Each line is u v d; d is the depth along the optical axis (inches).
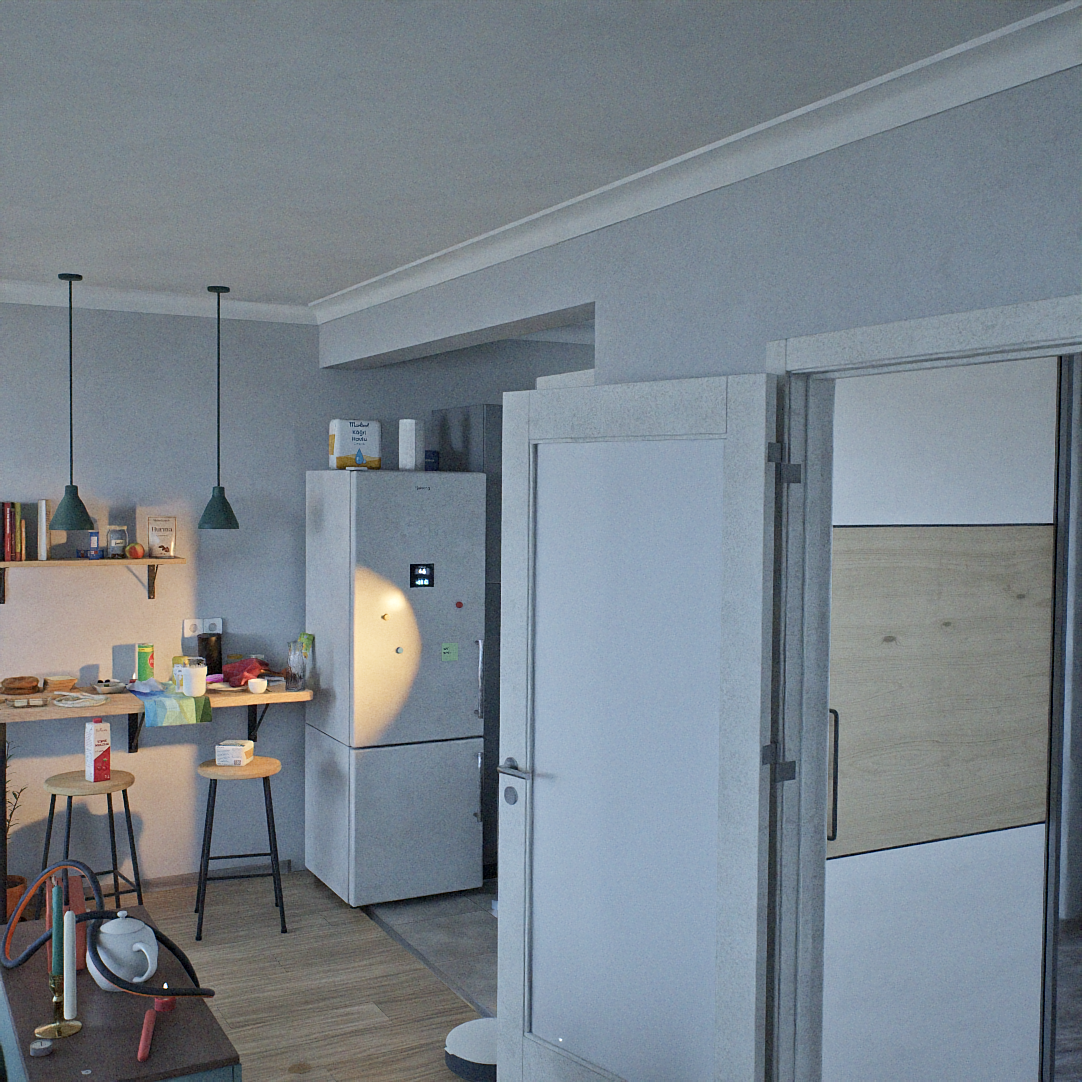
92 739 187.36
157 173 129.63
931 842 131.60
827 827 124.83
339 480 208.47
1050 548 138.39
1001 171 90.26
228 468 220.27
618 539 123.29
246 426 221.47
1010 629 135.93
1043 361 136.73
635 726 122.07
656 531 119.53
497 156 121.52
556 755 130.56
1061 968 139.67
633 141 115.74
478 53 92.54
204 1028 93.81
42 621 206.84
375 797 205.96
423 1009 169.29
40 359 205.09
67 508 193.90
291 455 225.51
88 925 110.00
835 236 105.80
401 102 104.62
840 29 86.94
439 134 114.08
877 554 126.49
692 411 115.03
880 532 126.57
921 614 129.67
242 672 211.21
